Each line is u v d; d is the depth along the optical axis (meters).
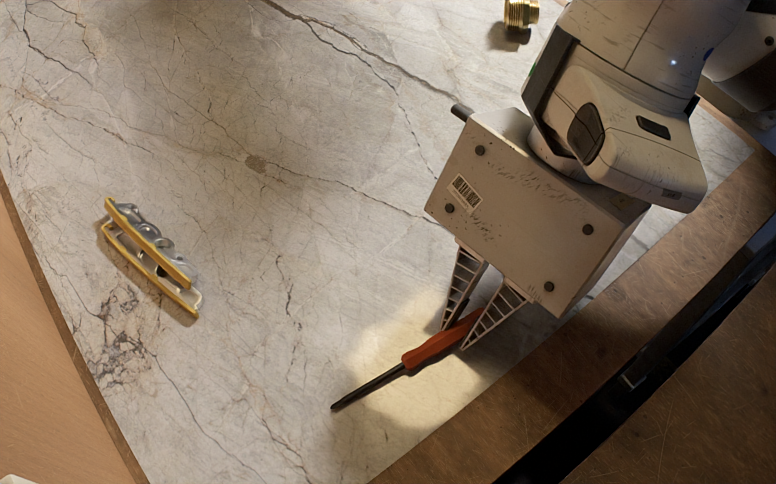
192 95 0.611
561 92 0.314
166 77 0.627
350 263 0.504
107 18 0.689
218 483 0.415
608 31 0.296
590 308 0.476
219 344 0.470
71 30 0.683
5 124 0.607
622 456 0.415
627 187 0.281
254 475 0.418
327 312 0.482
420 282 0.493
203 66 0.633
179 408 0.444
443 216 0.399
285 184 0.547
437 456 0.422
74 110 0.610
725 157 0.547
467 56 0.623
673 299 0.477
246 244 0.517
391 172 0.550
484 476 0.414
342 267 0.502
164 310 0.487
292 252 0.511
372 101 0.595
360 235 0.517
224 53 0.641
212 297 0.492
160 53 0.648
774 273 0.484
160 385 0.454
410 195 0.536
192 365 0.462
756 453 0.408
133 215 0.524
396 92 0.600
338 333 0.472
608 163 0.275
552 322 0.470
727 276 0.742
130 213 0.525
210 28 0.665
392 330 0.472
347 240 0.515
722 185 0.532
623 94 0.301
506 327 0.470
